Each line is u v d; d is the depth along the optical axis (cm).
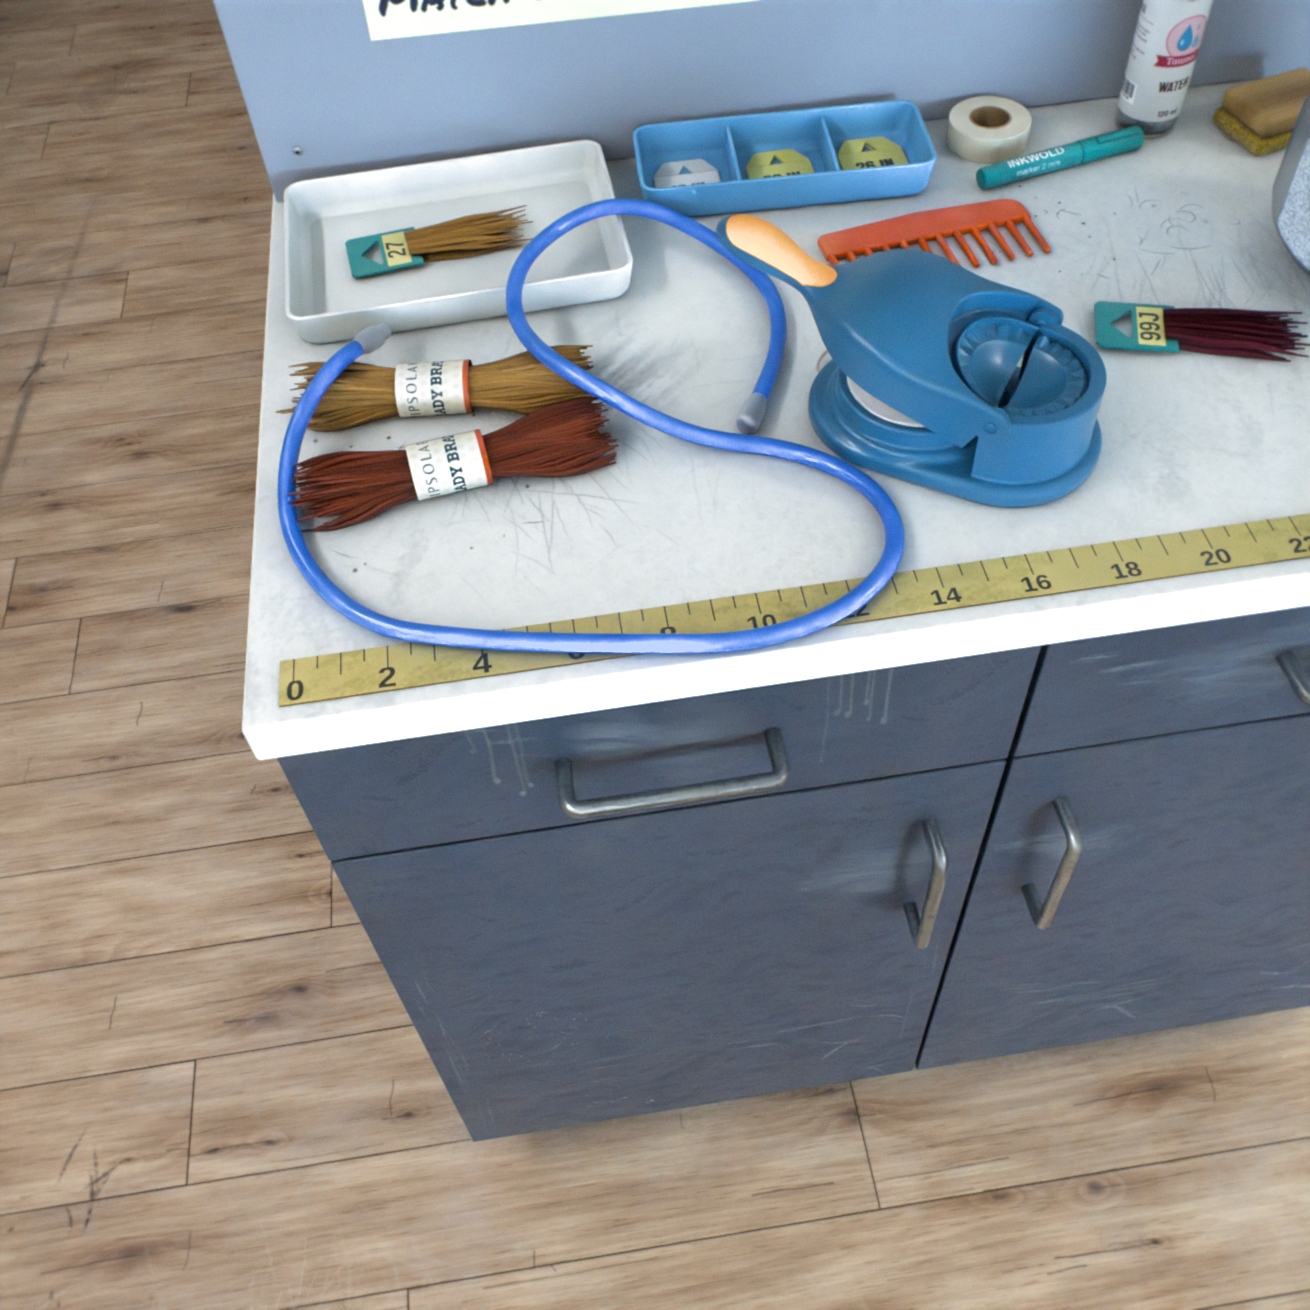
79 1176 138.8
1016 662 77.2
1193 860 102.3
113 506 199.6
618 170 97.8
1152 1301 126.5
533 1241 132.6
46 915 157.8
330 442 81.3
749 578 72.9
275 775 168.4
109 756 171.4
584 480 78.2
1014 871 99.2
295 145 93.9
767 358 82.5
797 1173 135.3
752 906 97.5
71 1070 145.9
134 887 159.5
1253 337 81.3
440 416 82.3
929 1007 118.8
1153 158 95.4
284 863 160.5
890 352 71.4
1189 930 113.4
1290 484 75.2
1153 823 96.3
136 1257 133.5
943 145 97.7
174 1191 137.3
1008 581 71.7
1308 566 71.5
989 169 92.9
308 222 94.9
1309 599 72.9
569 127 95.9
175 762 170.4
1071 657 77.6
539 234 87.0
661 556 74.3
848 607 69.9
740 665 70.1
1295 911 113.5
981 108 97.1
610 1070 119.7
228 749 171.2
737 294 88.2
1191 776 91.4
